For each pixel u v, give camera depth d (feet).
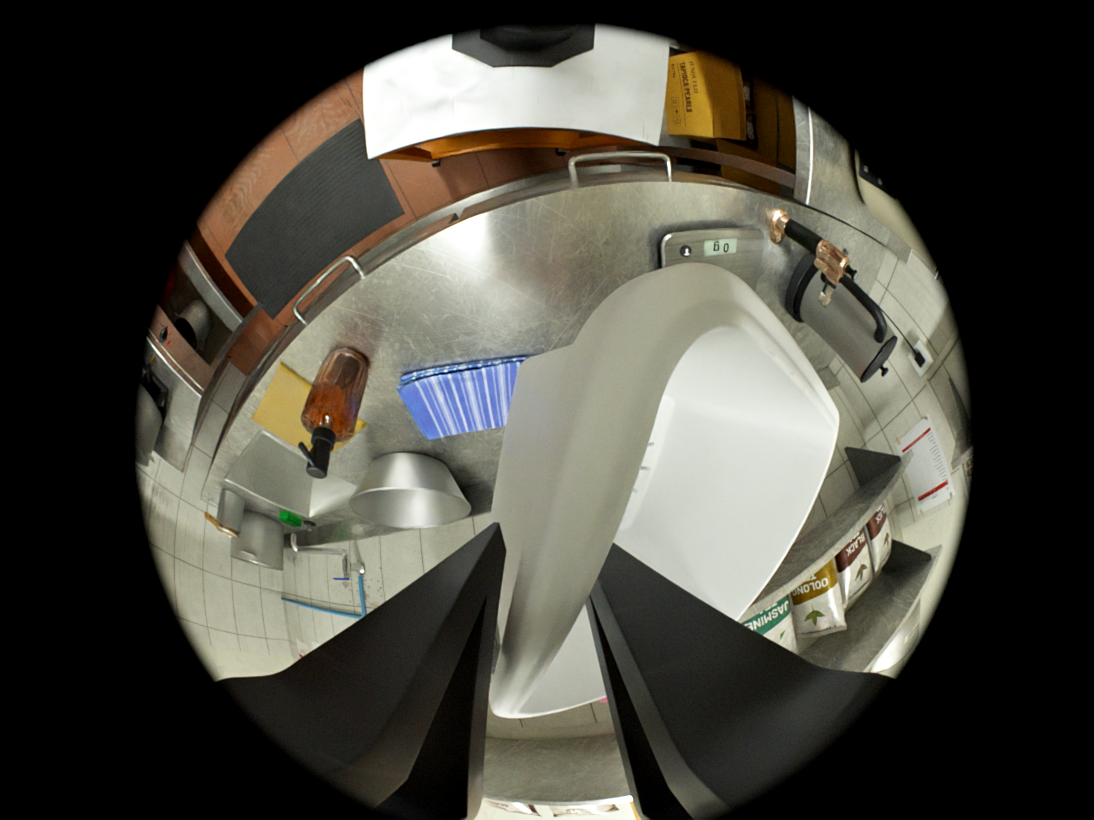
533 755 0.903
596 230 0.760
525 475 0.249
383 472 1.478
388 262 0.663
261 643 1.185
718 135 0.735
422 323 0.941
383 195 1.676
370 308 0.788
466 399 1.366
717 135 0.744
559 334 1.186
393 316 0.862
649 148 1.315
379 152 0.474
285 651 1.582
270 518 2.107
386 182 1.538
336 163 0.925
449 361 1.160
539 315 1.069
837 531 0.945
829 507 1.479
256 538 1.724
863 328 0.593
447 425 1.501
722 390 0.264
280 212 0.965
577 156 0.634
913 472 0.732
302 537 2.639
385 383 1.142
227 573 1.246
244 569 1.670
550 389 0.207
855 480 1.441
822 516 1.478
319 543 2.510
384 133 0.383
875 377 1.240
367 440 1.466
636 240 0.809
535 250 0.800
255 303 1.737
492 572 0.172
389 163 1.326
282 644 1.621
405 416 1.391
